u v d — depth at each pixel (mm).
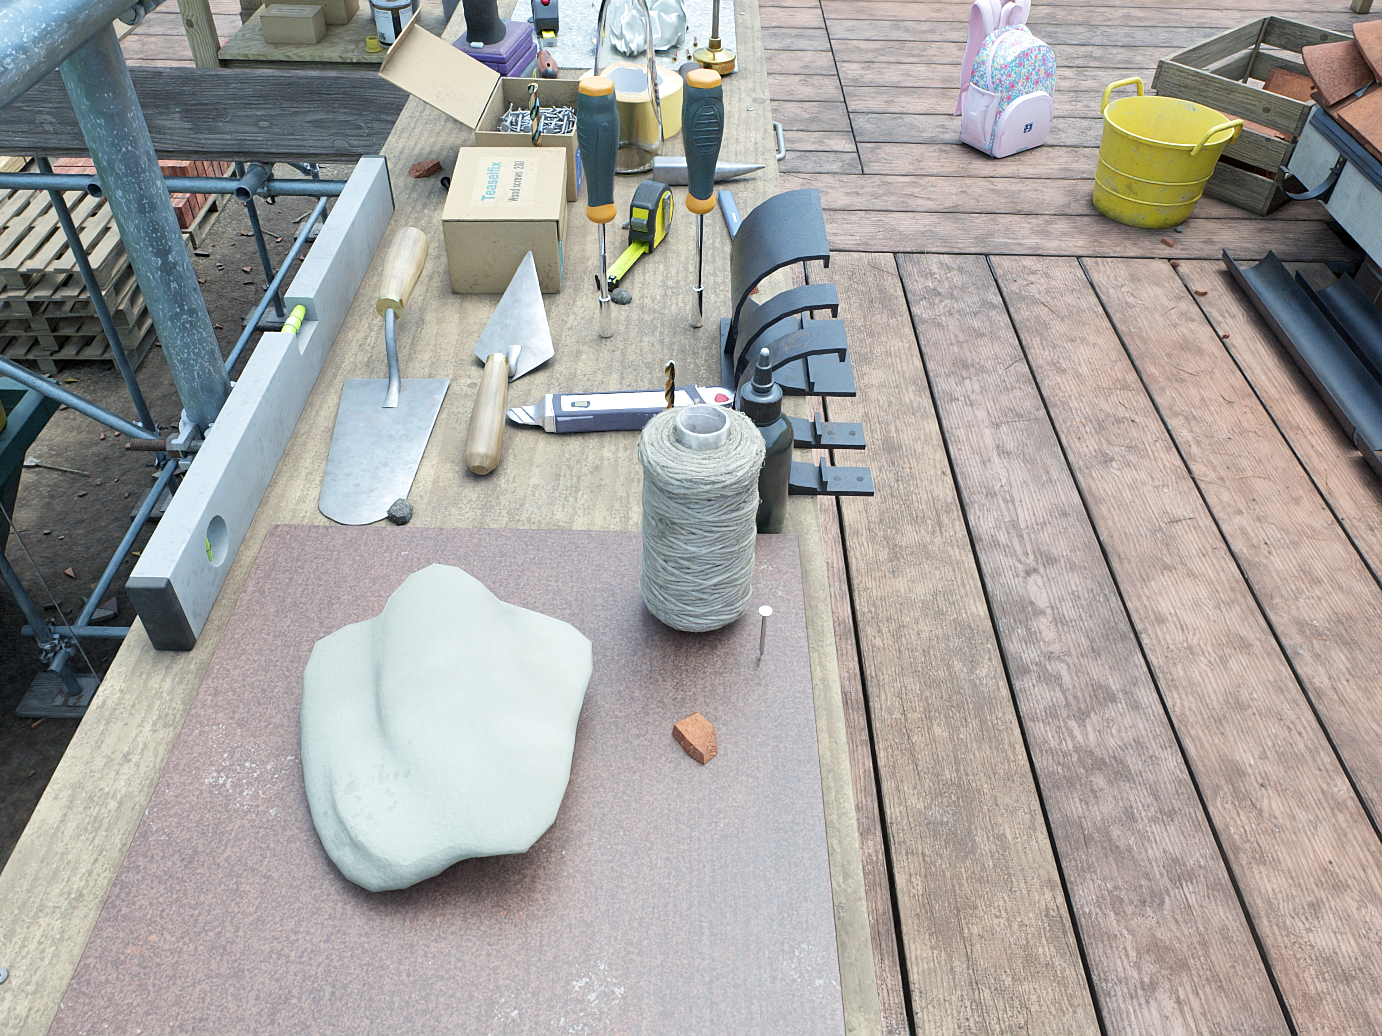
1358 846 1484
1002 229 2807
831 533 1931
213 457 717
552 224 945
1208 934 1385
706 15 1572
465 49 1224
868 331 2430
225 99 2954
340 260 936
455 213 945
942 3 4183
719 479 563
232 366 6043
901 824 1496
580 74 1397
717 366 909
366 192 1009
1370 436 2171
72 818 580
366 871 518
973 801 1525
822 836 561
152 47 3663
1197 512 1994
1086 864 1456
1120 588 1847
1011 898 1417
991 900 1414
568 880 540
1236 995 1327
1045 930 1385
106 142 855
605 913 527
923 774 1557
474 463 783
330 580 690
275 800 570
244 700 618
